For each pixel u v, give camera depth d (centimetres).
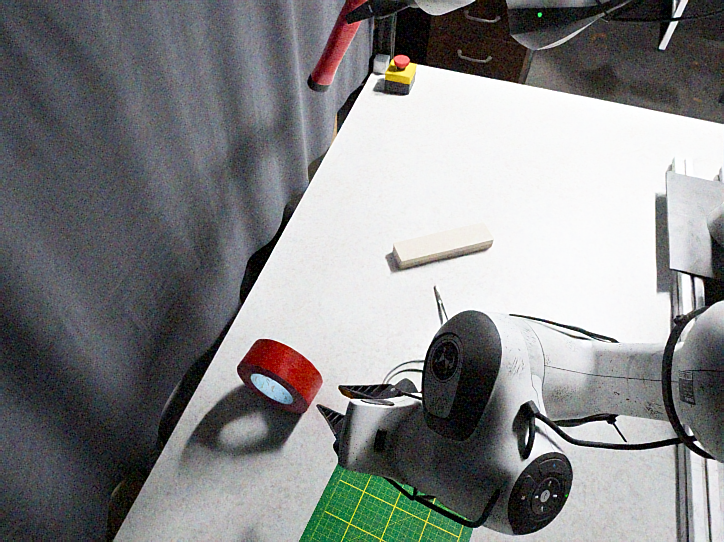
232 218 95.4
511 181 125.5
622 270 109.9
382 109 141.6
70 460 69.0
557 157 131.1
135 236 68.7
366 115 139.9
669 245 108.1
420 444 49.6
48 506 63.3
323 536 78.4
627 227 117.3
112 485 81.1
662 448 87.4
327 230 115.2
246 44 82.5
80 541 71.8
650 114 142.5
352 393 69.6
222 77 79.5
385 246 112.8
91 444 71.7
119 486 113.9
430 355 48.4
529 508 41.4
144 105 62.7
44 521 63.2
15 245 49.6
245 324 100.5
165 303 80.5
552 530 79.6
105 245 64.0
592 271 109.6
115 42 55.5
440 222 117.2
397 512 80.6
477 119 139.7
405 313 102.6
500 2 210.9
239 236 101.4
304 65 108.5
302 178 119.1
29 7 45.1
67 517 67.6
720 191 118.0
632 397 45.0
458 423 44.5
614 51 321.0
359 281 107.1
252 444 86.7
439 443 47.2
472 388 44.1
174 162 71.4
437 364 47.4
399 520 79.9
